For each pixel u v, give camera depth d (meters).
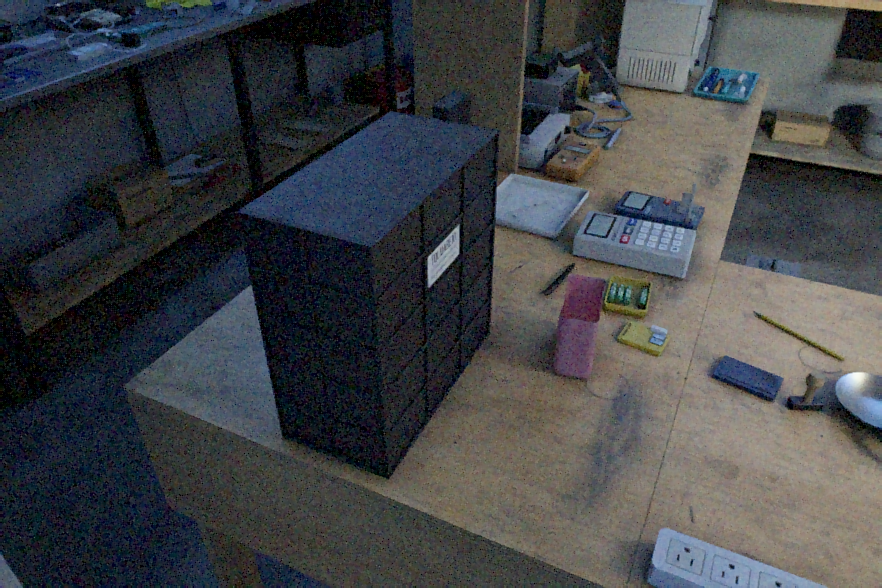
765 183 3.319
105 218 2.511
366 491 0.770
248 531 0.972
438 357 0.829
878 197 3.190
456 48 1.349
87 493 1.816
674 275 1.103
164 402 0.882
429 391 0.831
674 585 0.649
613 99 1.815
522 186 1.385
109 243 2.484
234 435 0.840
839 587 0.662
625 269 1.132
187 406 0.875
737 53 3.527
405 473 0.783
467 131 0.811
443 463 0.795
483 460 0.798
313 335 0.701
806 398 0.852
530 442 0.821
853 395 0.871
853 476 0.773
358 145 0.779
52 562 1.646
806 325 1.004
